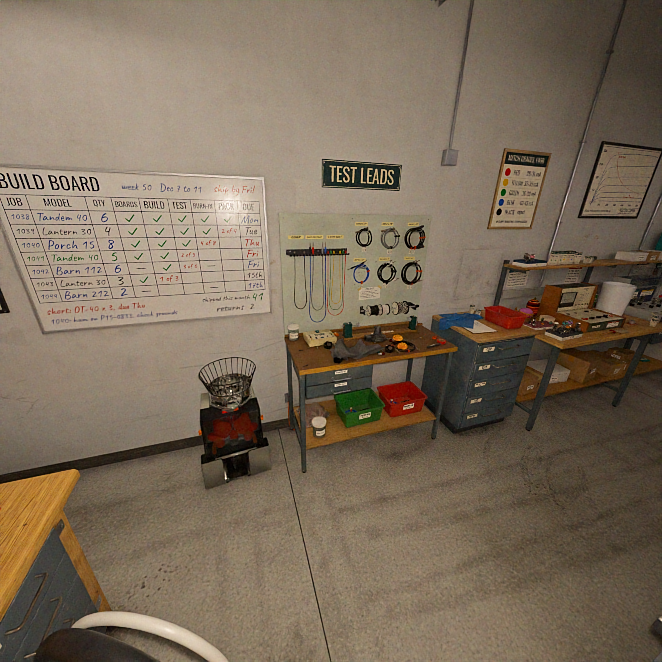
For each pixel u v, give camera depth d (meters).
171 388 2.131
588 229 2.888
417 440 2.480
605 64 2.264
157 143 1.597
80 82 1.420
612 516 1.886
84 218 1.608
